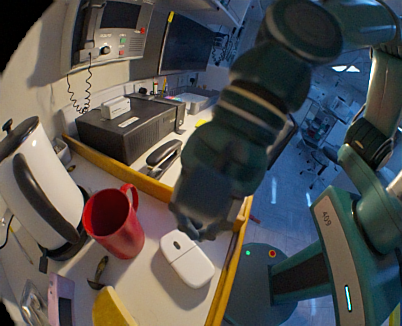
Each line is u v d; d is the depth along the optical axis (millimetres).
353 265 154
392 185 228
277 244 1141
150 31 360
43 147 78
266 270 731
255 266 734
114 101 287
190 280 191
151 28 350
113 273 167
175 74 718
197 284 190
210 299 196
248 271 705
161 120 378
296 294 474
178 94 782
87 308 101
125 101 303
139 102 394
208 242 267
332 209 231
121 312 116
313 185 1923
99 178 272
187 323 158
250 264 736
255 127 92
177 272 195
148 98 411
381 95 129
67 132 264
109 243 137
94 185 255
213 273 210
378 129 176
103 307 106
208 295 200
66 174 145
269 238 1163
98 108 316
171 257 206
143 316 141
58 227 85
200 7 347
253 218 1244
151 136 365
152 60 516
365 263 140
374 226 159
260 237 1148
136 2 135
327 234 228
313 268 443
